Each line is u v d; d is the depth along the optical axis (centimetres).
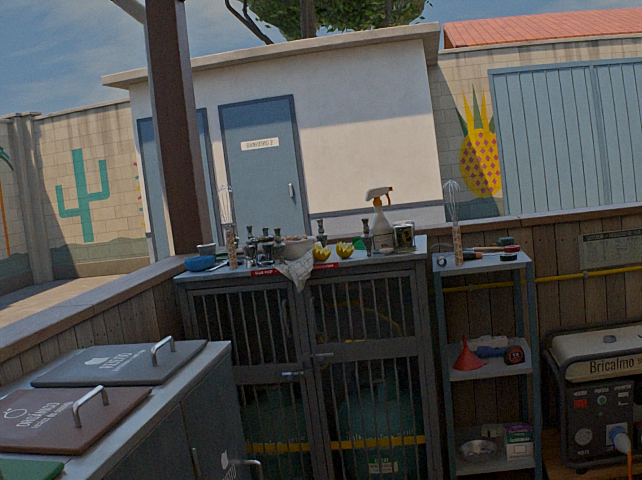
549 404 277.8
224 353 155.5
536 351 229.6
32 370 150.1
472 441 254.2
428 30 685.0
